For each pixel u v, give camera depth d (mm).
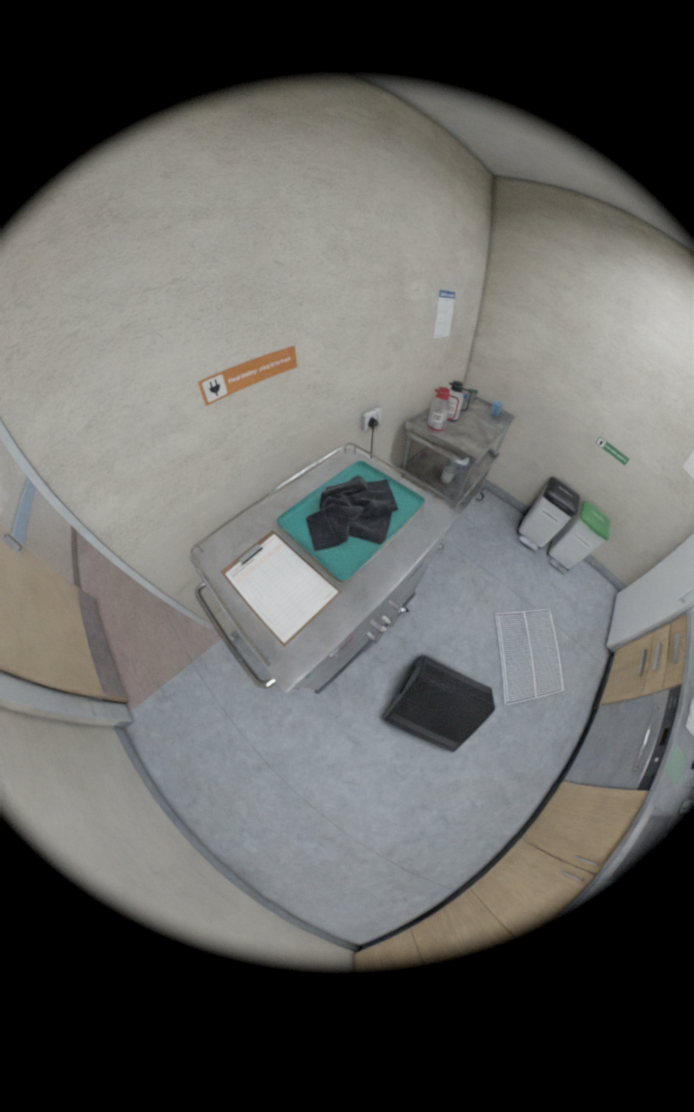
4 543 696
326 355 828
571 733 943
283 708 1271
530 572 1754
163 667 1362
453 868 491
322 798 921
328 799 918
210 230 302
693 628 454
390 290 795
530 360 1317
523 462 1855
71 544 1867
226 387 648
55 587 1111
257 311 555
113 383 403
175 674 1343
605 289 574
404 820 803
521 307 1103
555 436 1504
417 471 1707
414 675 1193
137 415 499
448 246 769
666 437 750
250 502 1002
